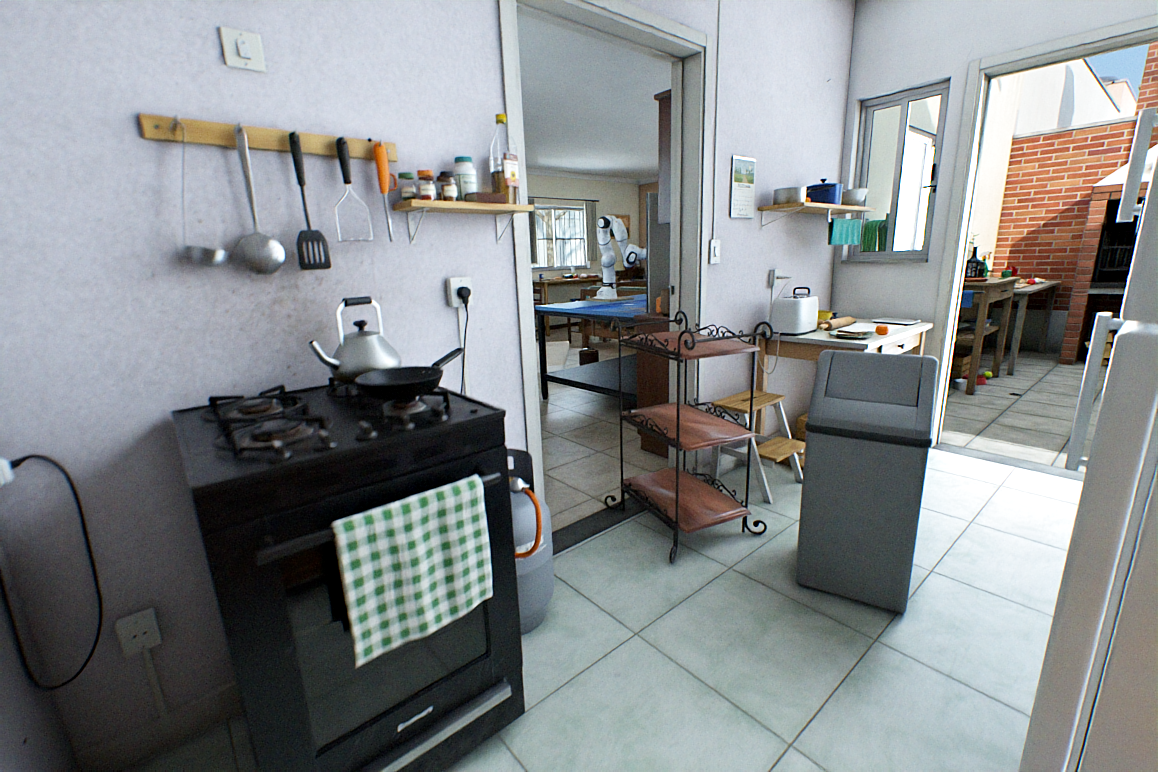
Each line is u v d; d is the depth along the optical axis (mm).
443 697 1138
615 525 2331
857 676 1462
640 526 2315
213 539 801
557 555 2111
